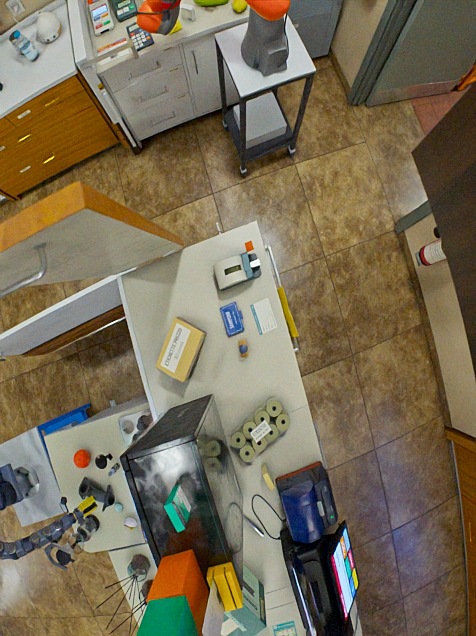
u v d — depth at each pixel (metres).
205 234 2.378
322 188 2.354
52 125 1.868
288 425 1.222
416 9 1.412
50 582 2.288
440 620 2.090
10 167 2.028
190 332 1.205
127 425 1.546
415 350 2.254
